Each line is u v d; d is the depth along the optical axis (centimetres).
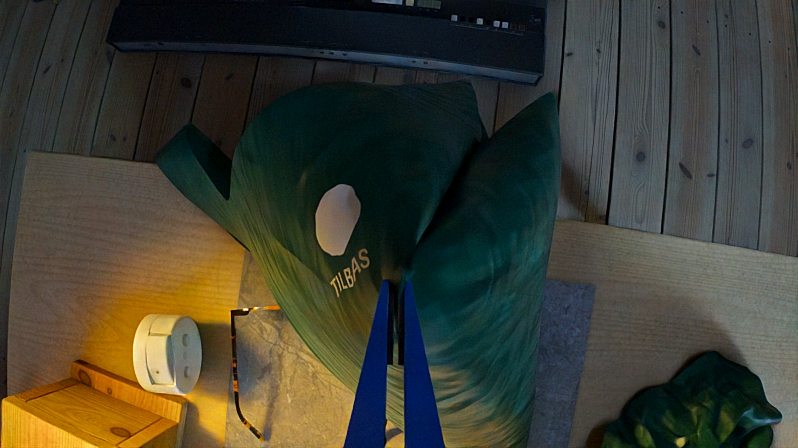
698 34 119.4
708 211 117.1
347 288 22.3
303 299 28.5
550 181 29.5
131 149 120.7
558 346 51.0
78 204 53.0
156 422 47.7
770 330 50.8
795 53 118.7
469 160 29.4
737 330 50.9
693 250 51.4
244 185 32.6
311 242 24.9
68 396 45.3
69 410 42.4
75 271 52.6
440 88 36.8
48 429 38.1
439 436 12.9
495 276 23.5
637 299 51.3
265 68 120.9
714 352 50.5
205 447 51.4
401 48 110.7
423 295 20.3
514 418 36.7
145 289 52.4
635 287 51.4
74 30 123.0
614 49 119.5
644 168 118.0
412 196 21.4
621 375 51.0
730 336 50.9
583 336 51.0
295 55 119.0
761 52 118.8
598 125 118.6
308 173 25.6
